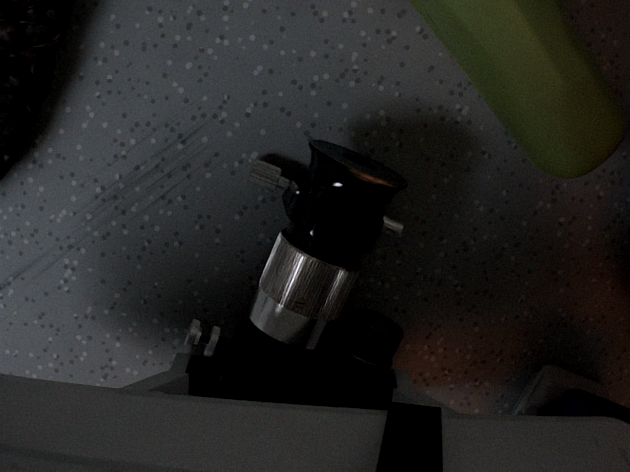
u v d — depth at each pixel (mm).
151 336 255
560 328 264
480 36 192
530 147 219
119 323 253
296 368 229
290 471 169
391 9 228
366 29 230
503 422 197
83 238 244
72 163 236
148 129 235
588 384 264
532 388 264
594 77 202
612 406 239
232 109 234
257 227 246
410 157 242
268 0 225
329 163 210
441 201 247
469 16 189
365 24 229
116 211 242
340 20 228
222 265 249
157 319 254
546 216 251
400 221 243
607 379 272
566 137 209
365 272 253
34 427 176
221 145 238
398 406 202
